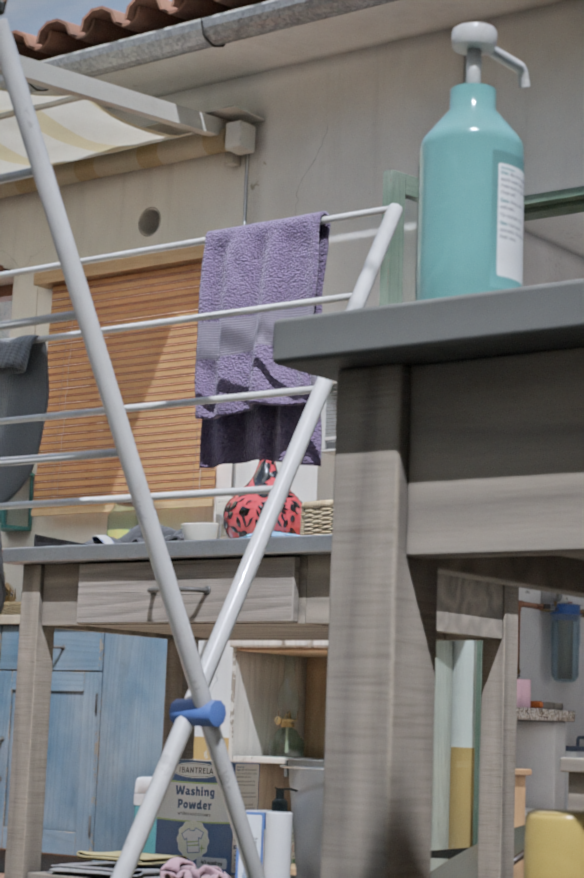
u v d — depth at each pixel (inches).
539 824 44.55
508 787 135.16
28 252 272.81
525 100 223.42
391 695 43.75
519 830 195.87
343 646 44.75
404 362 45.07
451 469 44.10
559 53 221.46
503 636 136.25
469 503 43.65
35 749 140.29
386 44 237.74
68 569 140.74
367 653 44.30
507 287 45.91
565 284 41.14
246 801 146.05
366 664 44.27
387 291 206.51
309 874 129.62
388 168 234.52
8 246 275.66
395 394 44.94
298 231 71.79
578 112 218.59
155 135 240.99
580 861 44.06
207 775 146.26
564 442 42.34
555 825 44.29
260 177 247.40
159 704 236.54
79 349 260.91
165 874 130.82
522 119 223.27
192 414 245.49
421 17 228.74
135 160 255.58
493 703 135.91
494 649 136.55
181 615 56.65
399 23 230.94
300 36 236.46
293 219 72.03
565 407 42.46
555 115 220.49
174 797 147.68
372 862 43.32
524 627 289.15
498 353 43.60
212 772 146.04
